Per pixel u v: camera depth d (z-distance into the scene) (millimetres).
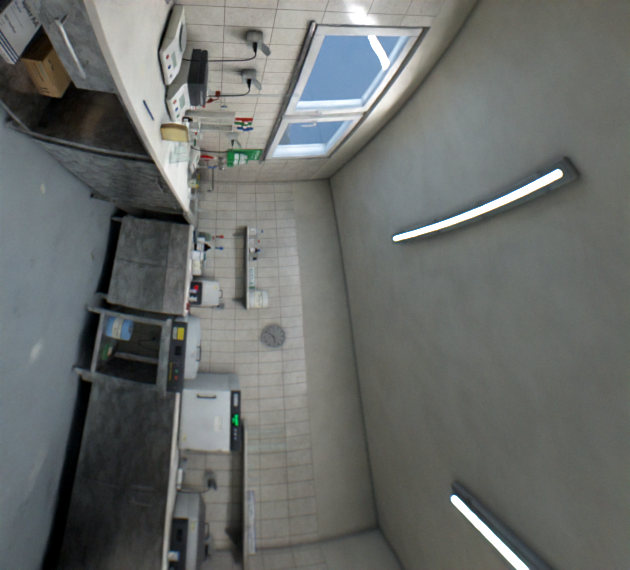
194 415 673
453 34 1313
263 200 2755
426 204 1248
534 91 717
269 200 2754
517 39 858
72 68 646
